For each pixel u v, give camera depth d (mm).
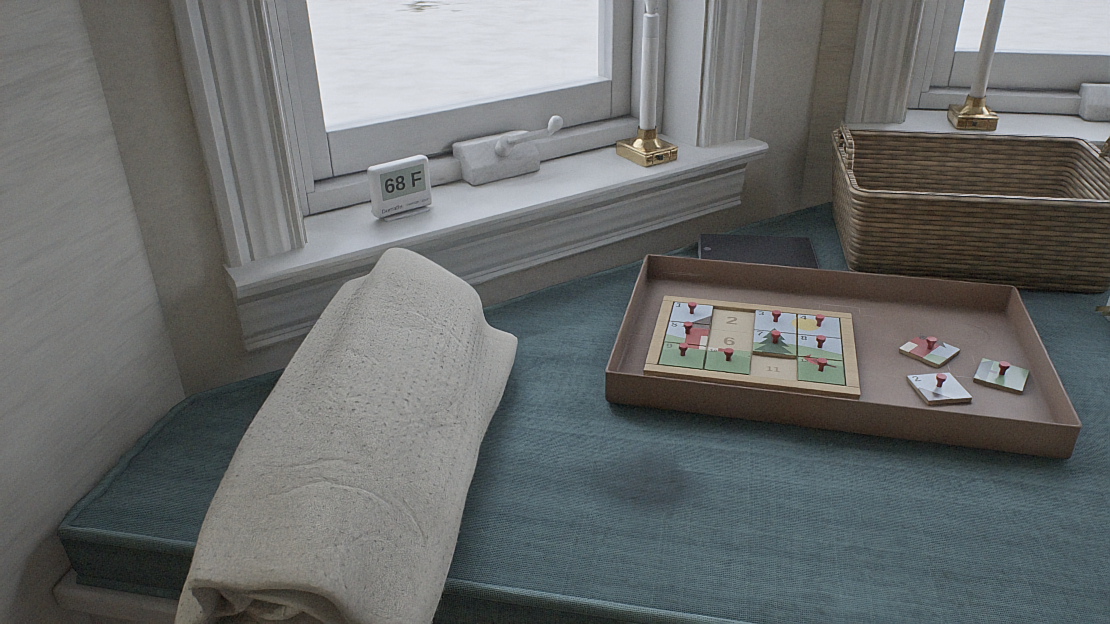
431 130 1164
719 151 1276
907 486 817
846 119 1388
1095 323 1070
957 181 1329
